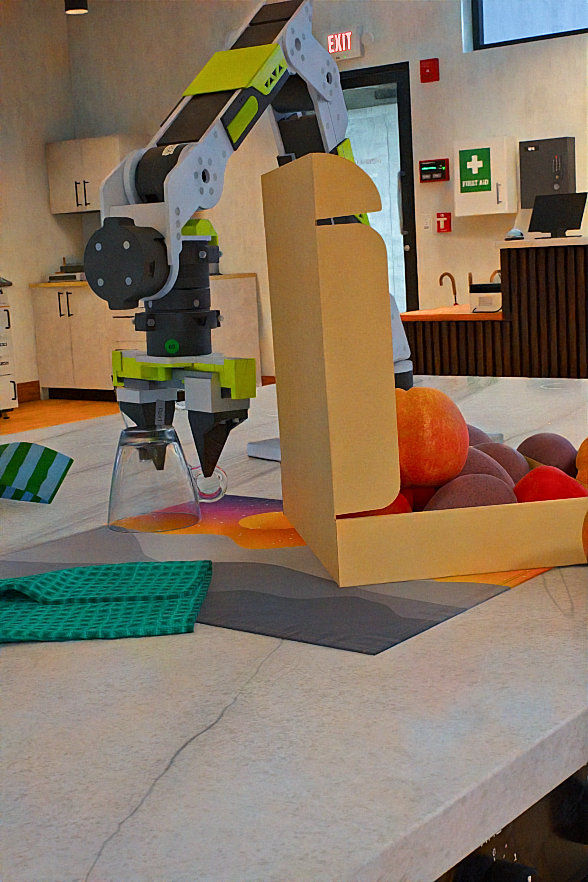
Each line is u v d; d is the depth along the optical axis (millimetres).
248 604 856
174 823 539
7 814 557
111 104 9976
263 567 952
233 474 1358
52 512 1211
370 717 646
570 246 5422
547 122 7770
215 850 513
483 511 892
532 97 7805
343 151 1294
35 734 649
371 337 868
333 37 8564
